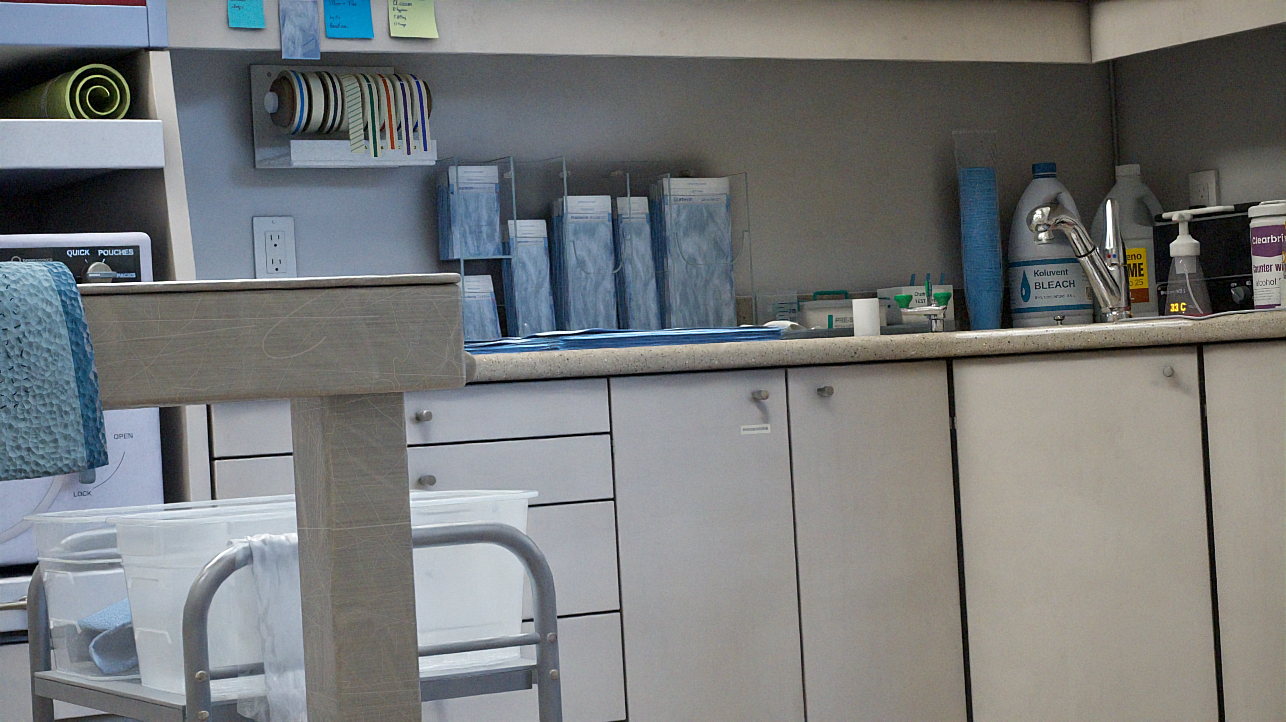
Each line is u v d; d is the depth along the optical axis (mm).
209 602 1981
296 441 1044
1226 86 4794
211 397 963
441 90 4347
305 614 1044
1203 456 3975
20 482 3353
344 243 4250
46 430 918
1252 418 3884
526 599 3691
